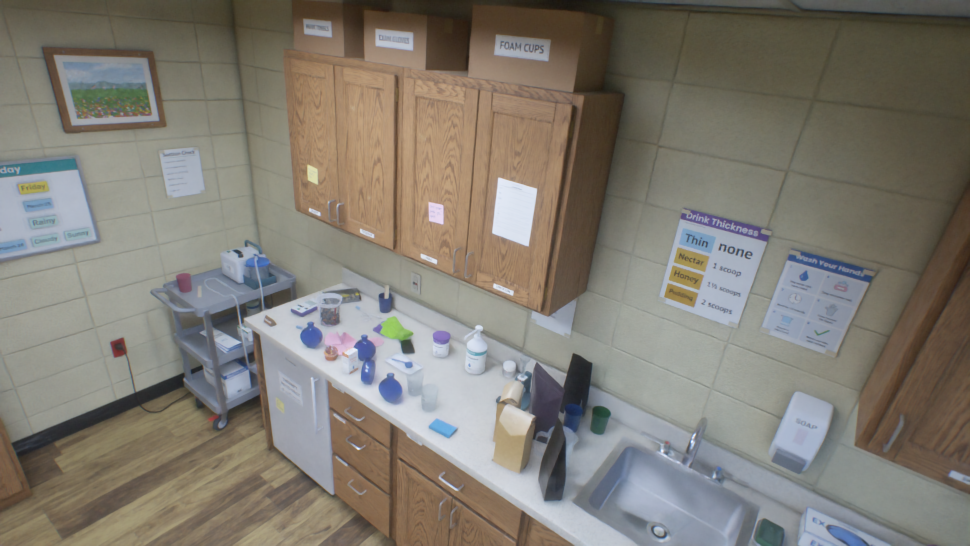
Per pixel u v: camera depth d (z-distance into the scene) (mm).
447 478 1990
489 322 2445
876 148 1374
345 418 2347
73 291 2752
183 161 2975
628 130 1762
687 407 1950
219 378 2939
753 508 1786
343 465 2485
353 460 2408
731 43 1501
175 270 3152
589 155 1664
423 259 2108
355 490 2414
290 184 3100
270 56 2835
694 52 1566
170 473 2794
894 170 1365
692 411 1942
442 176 1916
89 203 2664
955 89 1249
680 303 1834
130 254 2917
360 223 2291
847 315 1531
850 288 1505
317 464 2702
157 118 2784
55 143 2484
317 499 2732
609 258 1956
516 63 1637
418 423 2018
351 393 2177
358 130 2118
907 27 1266
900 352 1262
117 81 2586
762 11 1433
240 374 3144
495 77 1693
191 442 3008
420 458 2061
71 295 2751
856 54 1340
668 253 1810
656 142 1717
